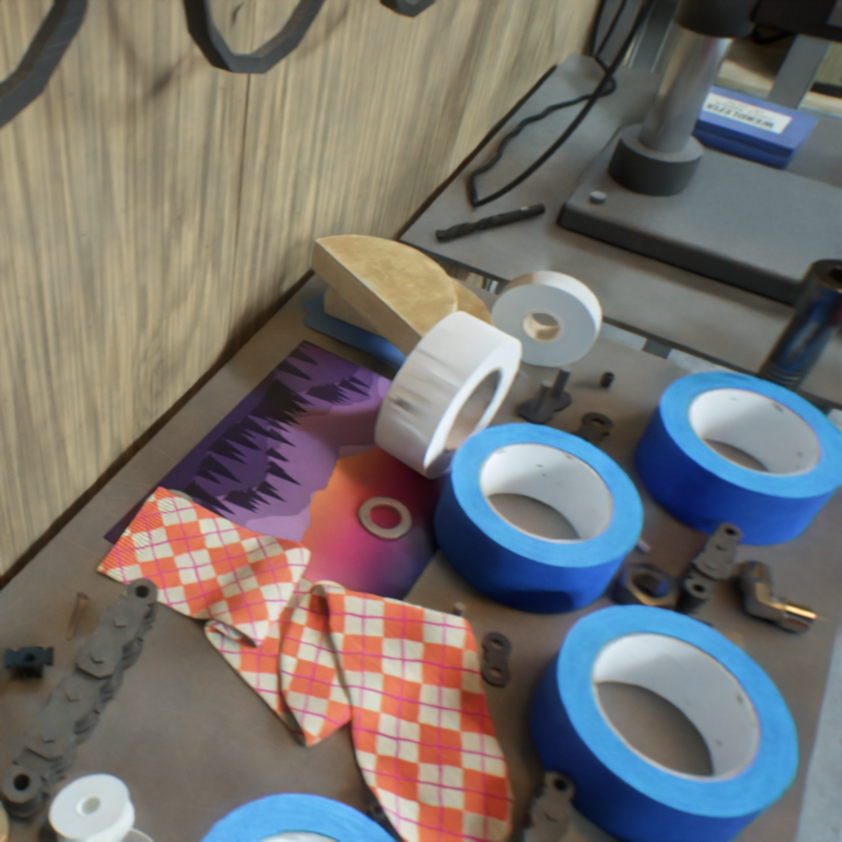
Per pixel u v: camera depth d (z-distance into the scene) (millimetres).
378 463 653
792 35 2819
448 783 484
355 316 753
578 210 982
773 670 539
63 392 563
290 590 563
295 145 695
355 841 421
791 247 930
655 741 507
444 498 592
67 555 595
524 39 1129
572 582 542
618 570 589
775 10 853
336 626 544
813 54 1281
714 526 603
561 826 453
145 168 534
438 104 949
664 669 514
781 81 1321
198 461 654
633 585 561
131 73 483
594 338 688
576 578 539
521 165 1104
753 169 1039
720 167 1042
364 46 726
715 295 924
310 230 796
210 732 510
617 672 526
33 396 536
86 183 491
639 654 512
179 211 589
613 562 538
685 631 501
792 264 909
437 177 1063
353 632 541
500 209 1035
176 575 581
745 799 436
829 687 1474
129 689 528
